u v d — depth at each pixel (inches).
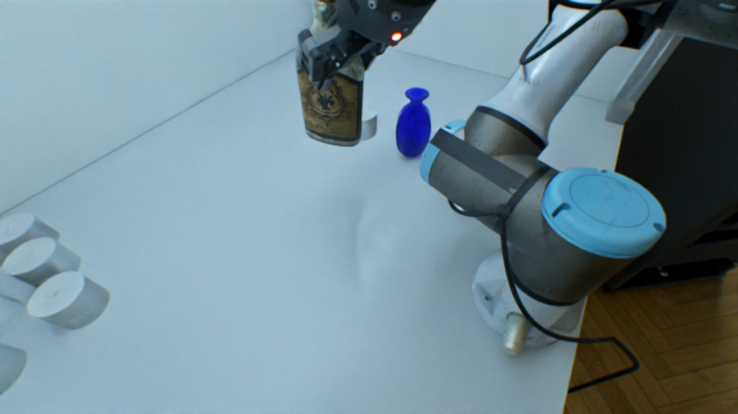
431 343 15.03
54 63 20.72
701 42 32.56
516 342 12.99
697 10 10.29
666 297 48.10
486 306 15.24
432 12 31.27
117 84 24.15
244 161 24.35
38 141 21.66
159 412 13.57
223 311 16.45
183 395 13.97
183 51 27.20
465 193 12.97
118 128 25.45
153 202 21.81
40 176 22.53
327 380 14.15
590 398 39.87
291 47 37.25
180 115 28.97
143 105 26.30
